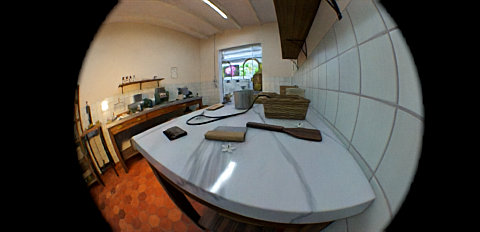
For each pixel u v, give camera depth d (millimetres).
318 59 463
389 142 64
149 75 1691
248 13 1855
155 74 1849
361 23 72
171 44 2027
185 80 2860
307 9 285
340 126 273
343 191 100
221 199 131
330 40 270
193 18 1698
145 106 1443
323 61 396
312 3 227
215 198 136
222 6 1466
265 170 181
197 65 3230
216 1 1241
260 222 186
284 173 169
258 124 368
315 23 361
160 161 184
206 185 145
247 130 360
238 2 1390
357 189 89
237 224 513
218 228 467
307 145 249
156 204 625
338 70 267
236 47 2892
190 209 466
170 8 987
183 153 226
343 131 250
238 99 657
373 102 116
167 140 283
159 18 1089
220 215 577
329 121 370
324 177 141
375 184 70
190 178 155
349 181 112
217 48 2984
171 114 2519
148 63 1571
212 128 383
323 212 84
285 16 395
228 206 133
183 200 433
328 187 119
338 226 109
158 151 219
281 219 109
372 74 106
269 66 2722
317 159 191
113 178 536
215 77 3306
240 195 131
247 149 251
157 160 185
